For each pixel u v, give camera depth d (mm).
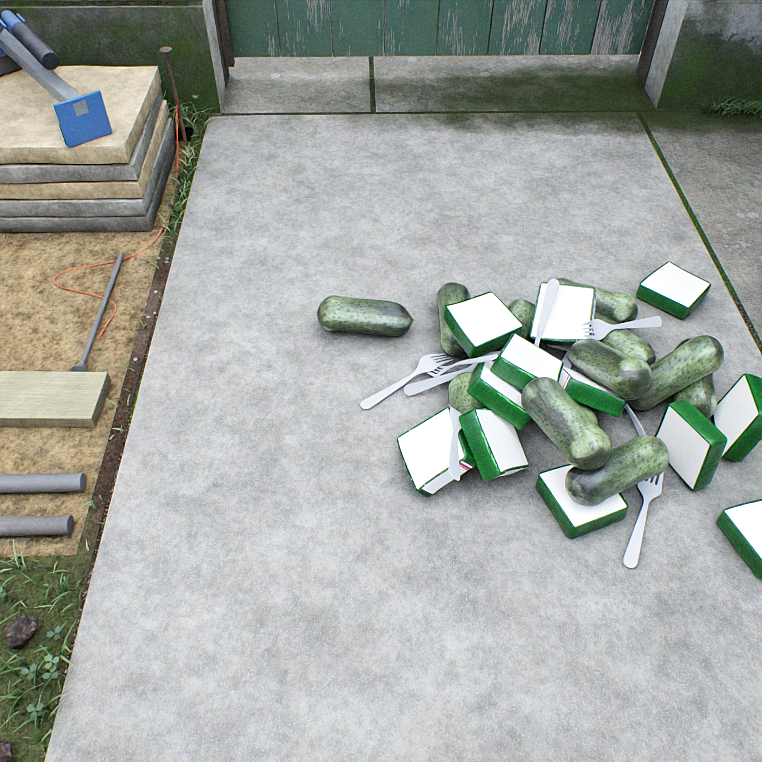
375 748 741
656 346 1125
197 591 852
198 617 831
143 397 1050
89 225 1344
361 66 1743
